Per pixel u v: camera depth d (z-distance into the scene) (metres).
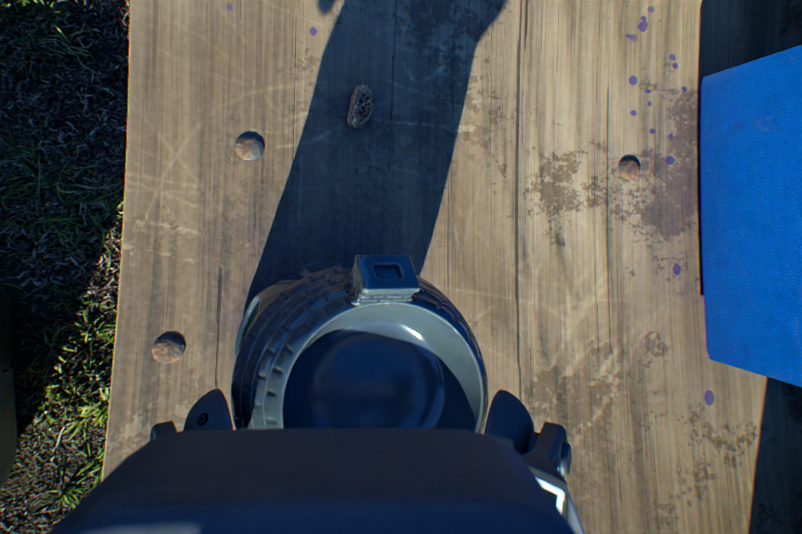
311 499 0.065
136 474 0.073
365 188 0.381
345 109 0.380
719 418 0.437
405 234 0.386
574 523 0.205
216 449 0.079
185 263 0.350
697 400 0.434
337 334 0.268
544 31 0.420
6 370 0.808
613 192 0.427
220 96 0.360
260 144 0.364
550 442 0.234
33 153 0.855
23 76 0.859
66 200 0.869
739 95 0.399
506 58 0.411
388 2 0.391
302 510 0.064
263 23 0.370
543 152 0.415
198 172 0.355
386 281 0.245
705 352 0.438
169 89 0.353
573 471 0.406
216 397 0.249
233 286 0.356
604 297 0.420
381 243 0.381
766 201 0.378
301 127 0.372
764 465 0.443
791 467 0.448
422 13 0.397
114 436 0.337
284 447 0.080
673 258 0.436
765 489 0.442
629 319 0.424
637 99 0.436
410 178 0.389
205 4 0.361
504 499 0.066
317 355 0.265
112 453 0.336
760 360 0.381
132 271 0.343
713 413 0.436
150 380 0.342
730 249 0.400
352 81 0.382
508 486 0.069
